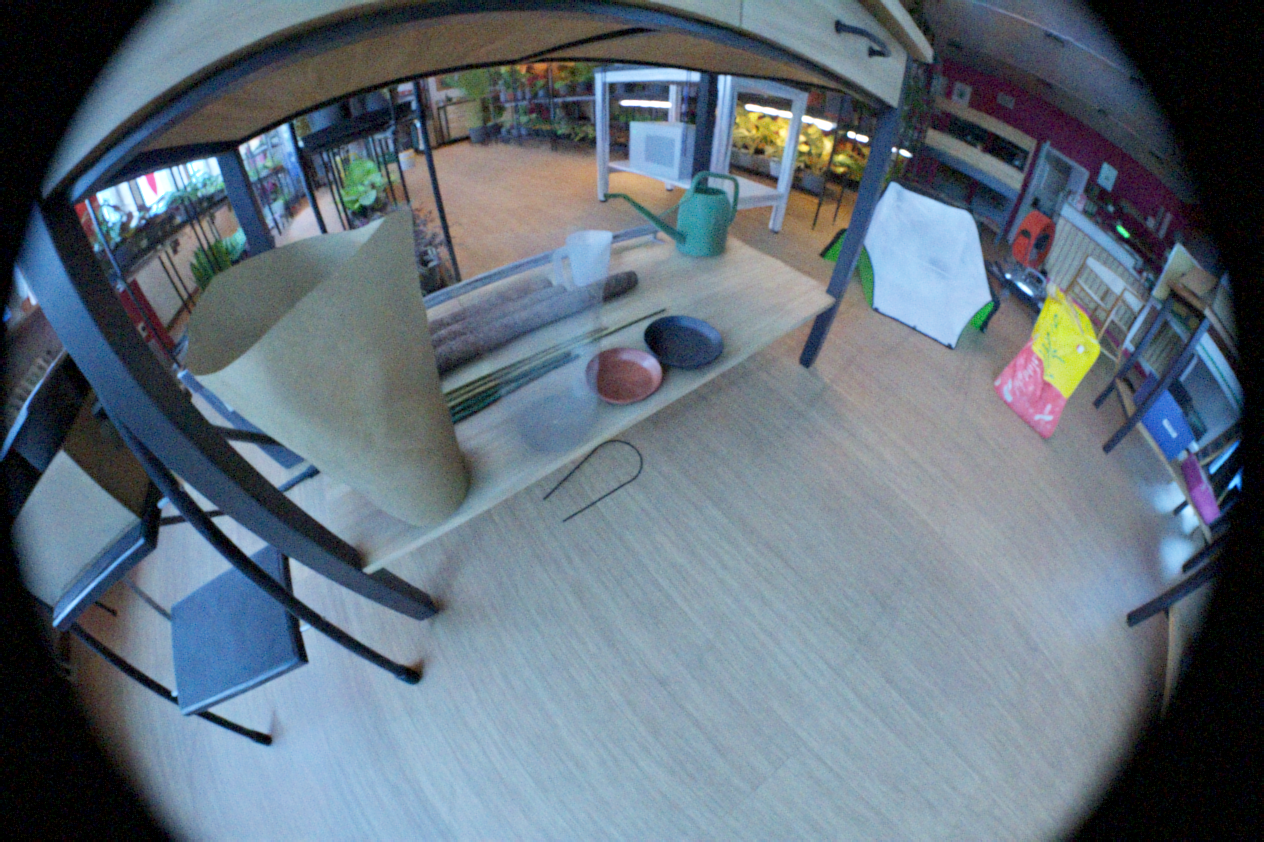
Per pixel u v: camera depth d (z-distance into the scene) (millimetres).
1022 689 309
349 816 240
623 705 446
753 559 607
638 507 682
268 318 241
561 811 322
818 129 1432
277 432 197
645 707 443
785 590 563
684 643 512
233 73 61
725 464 746
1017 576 487
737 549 621
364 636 479
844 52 264
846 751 353
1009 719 278
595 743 403
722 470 737
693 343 627
